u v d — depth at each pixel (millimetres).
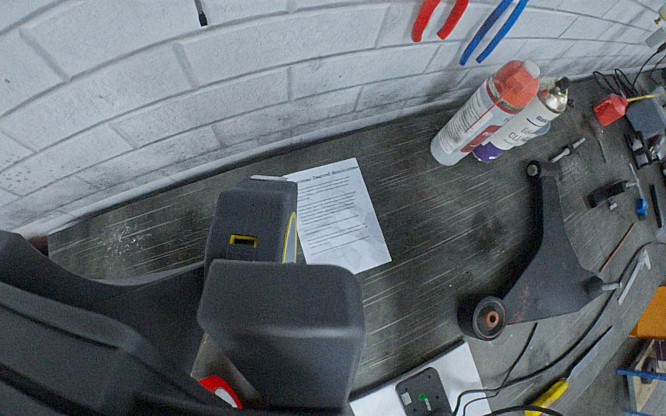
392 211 447
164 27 189
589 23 409
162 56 214
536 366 391
